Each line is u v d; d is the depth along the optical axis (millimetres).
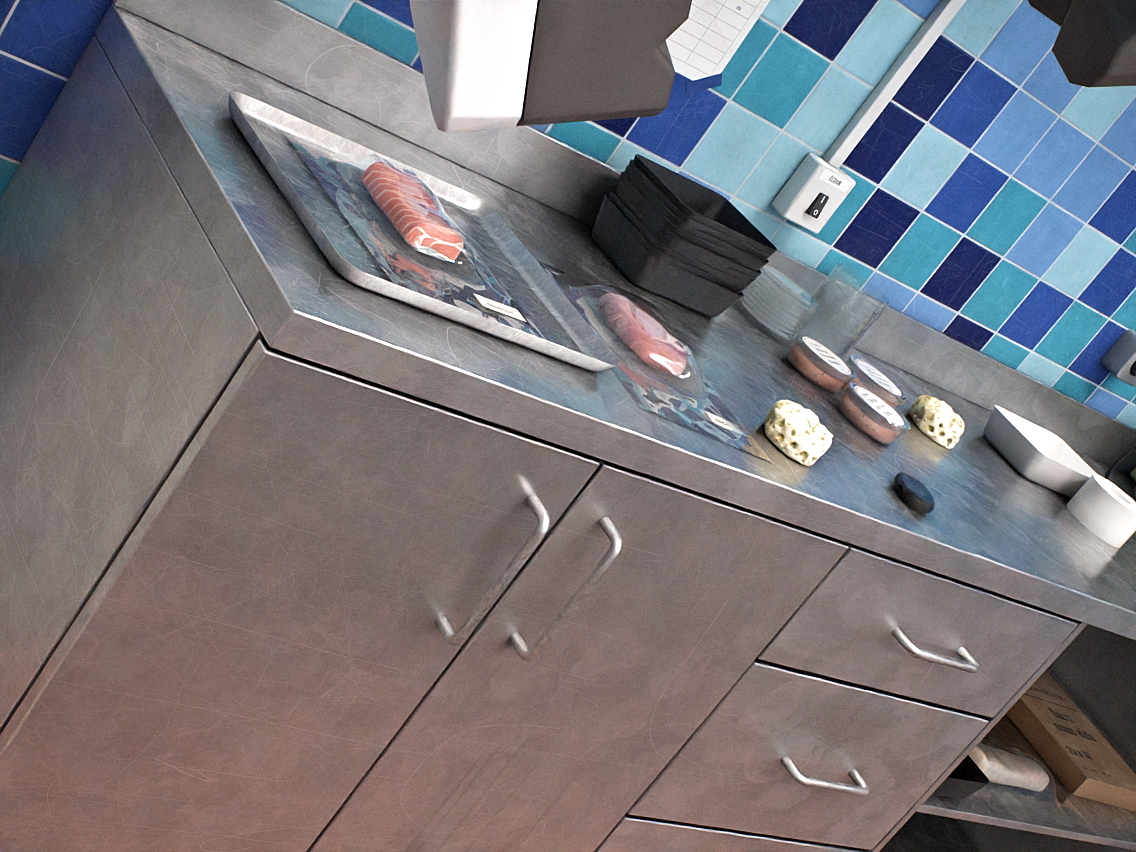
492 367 1575
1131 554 2607
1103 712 3345
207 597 1566
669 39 2131
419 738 1825
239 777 1739
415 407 1531
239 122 1683
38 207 1798
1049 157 2565
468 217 1928
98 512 1551
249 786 1755
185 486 1474
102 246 1672
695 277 2148
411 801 1888
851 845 2383
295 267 1482
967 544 2075
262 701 1684
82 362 1643
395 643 1715
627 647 1883
